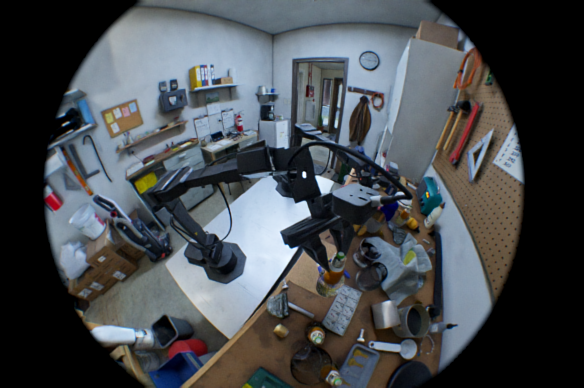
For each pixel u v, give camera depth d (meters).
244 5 0.738
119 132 0.773
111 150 0.759
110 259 0.650
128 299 0.649
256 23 1.198
